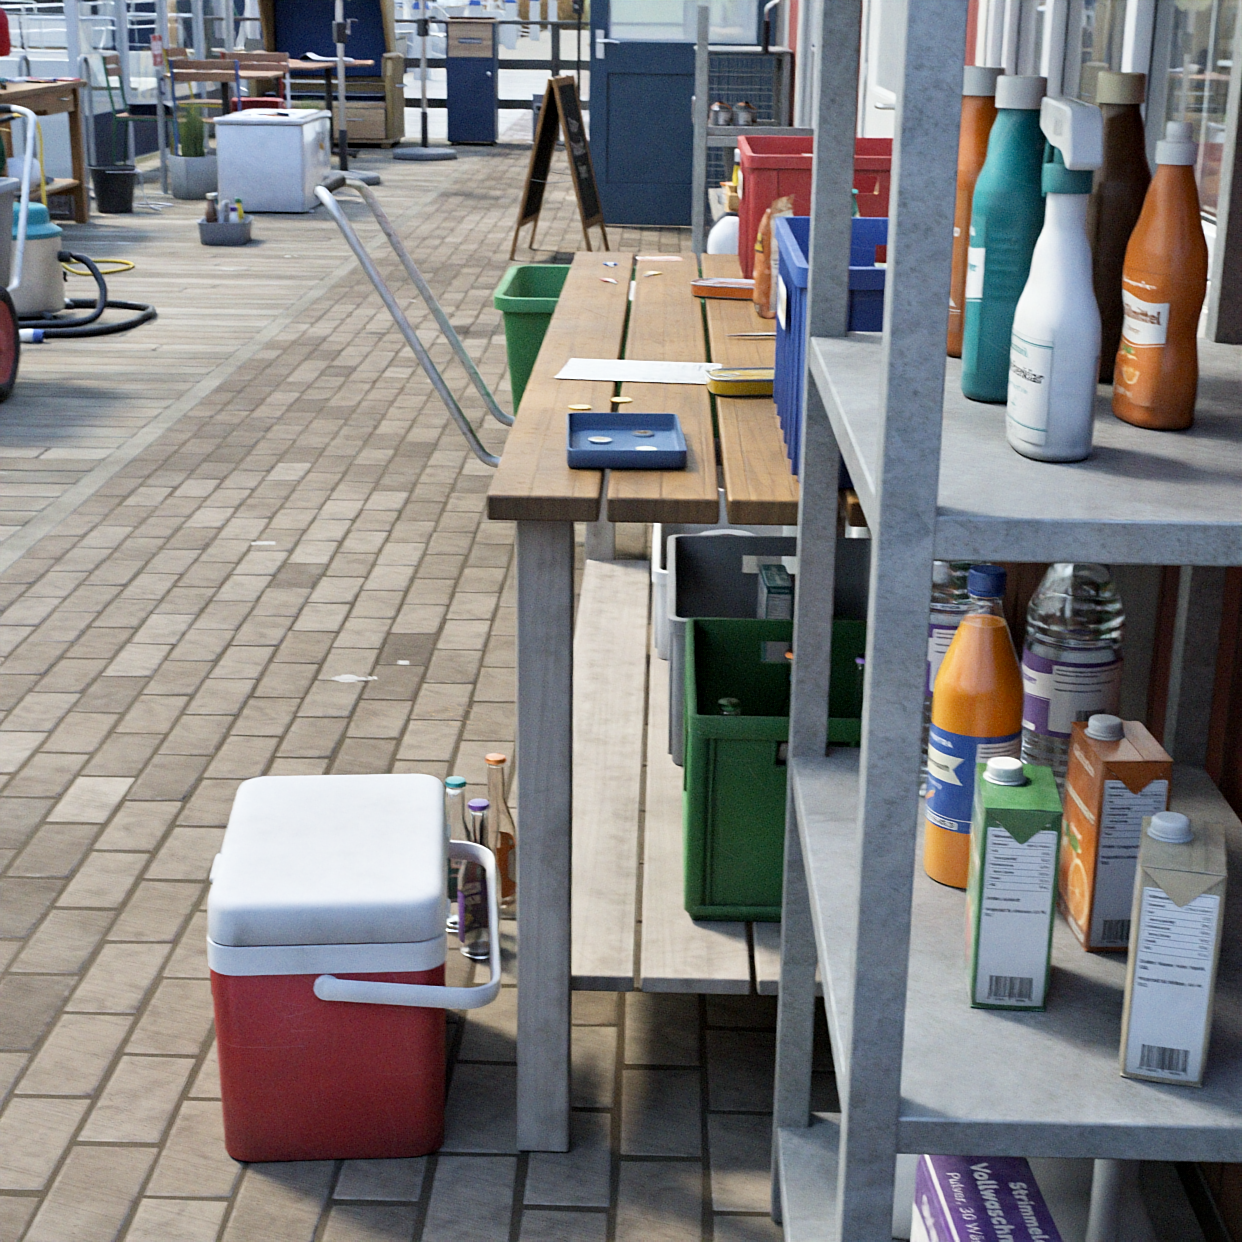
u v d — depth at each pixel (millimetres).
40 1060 2515
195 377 6899
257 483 5446
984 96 1753
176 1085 2462
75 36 12857
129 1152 2318
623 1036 2593
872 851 1321
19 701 3774
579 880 2568
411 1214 2209
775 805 2409
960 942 1640
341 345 7558
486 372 7064
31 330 7512
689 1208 2227
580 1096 2447
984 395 1597
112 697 3800
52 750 3533
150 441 5928
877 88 5762
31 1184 2255
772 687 2769
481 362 7253
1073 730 1654
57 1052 2534
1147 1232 1751
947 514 1257
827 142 1849
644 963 2351
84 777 3415
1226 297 1881
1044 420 1388
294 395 6619
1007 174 1550
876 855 1321
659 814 2777
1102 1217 1714
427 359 4371
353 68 17219
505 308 4294
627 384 2617
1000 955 1516
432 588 4514
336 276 9356
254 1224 2186
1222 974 1591
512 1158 2318
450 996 2231
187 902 2953
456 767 3480
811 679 2008
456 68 17066
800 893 2079
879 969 1346
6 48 10980
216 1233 2172
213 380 6855
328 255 10077
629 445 2252
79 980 2721
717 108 9574
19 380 6809
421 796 2493
